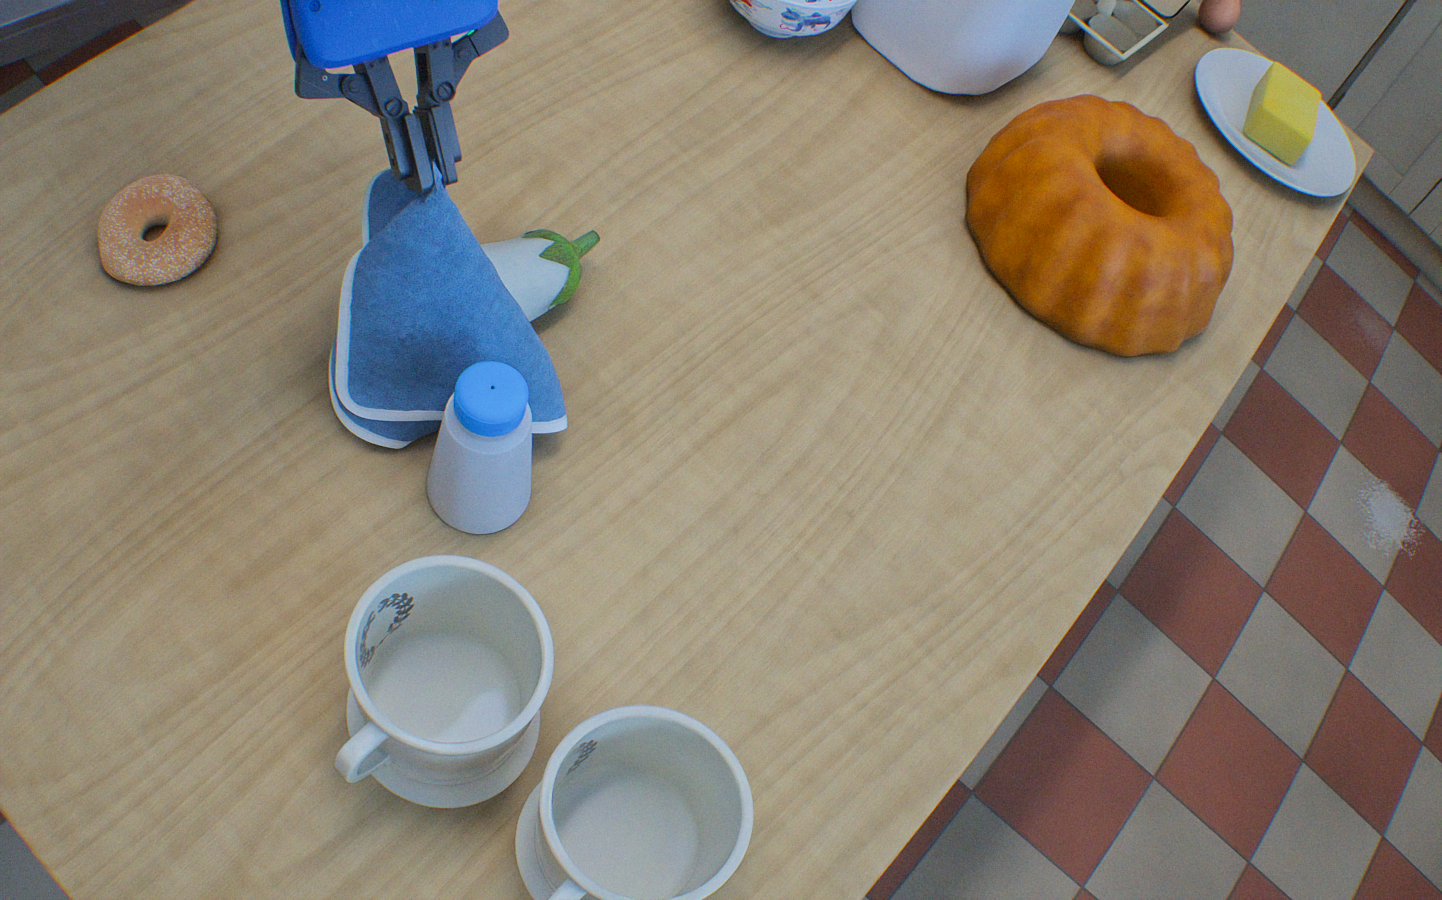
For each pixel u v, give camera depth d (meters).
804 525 0.759
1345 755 1.684
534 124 0.868
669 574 0.720
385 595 0.578
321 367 0.728
